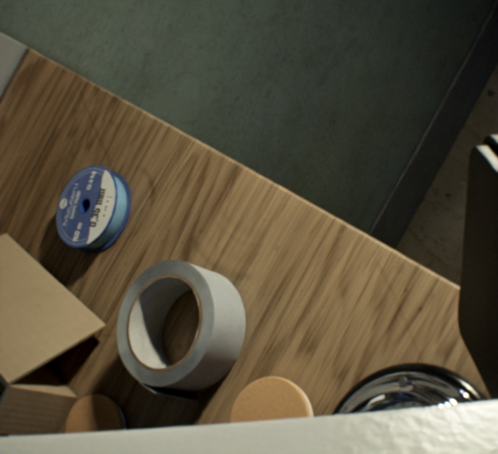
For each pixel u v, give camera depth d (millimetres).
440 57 1431
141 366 694
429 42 1389
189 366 664
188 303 742
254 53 1122
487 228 100
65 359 818
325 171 1344
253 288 703
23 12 861
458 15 1414
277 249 700
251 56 1120
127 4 948
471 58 1491
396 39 1323
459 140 1571
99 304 809
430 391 557
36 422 769
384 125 1401
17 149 908
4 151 898
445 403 547
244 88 1138
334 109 1291
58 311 803
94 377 787
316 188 1347
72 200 842
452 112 1523
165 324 751
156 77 1025
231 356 685
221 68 1093
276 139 1229
